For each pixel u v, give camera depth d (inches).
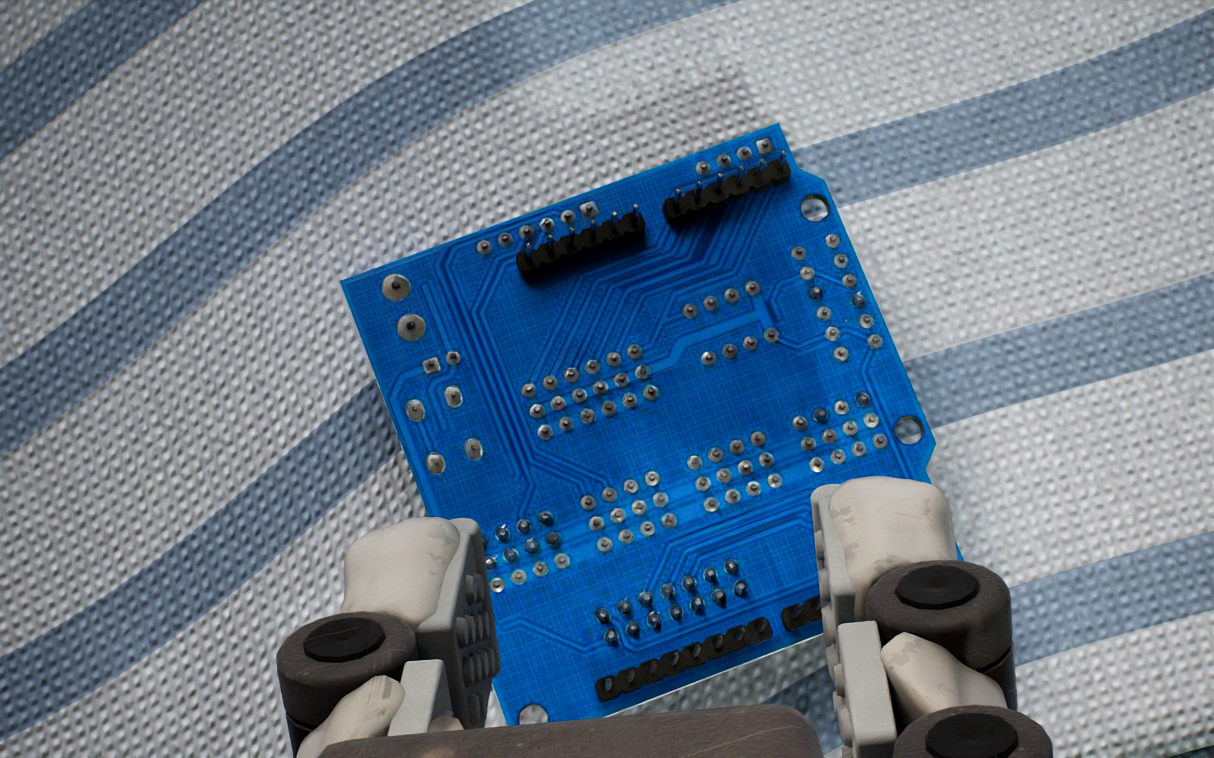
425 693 9.41
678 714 6.46
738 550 11.83
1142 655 12.13
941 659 9.26
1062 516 12.30
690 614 11.75
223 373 12.45
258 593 12.19
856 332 12.08
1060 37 12.89
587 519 11.84
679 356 12.03
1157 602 12.19
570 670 11.68
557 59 12.84
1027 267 12.60
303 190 12.67
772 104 12.79
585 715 11.64
